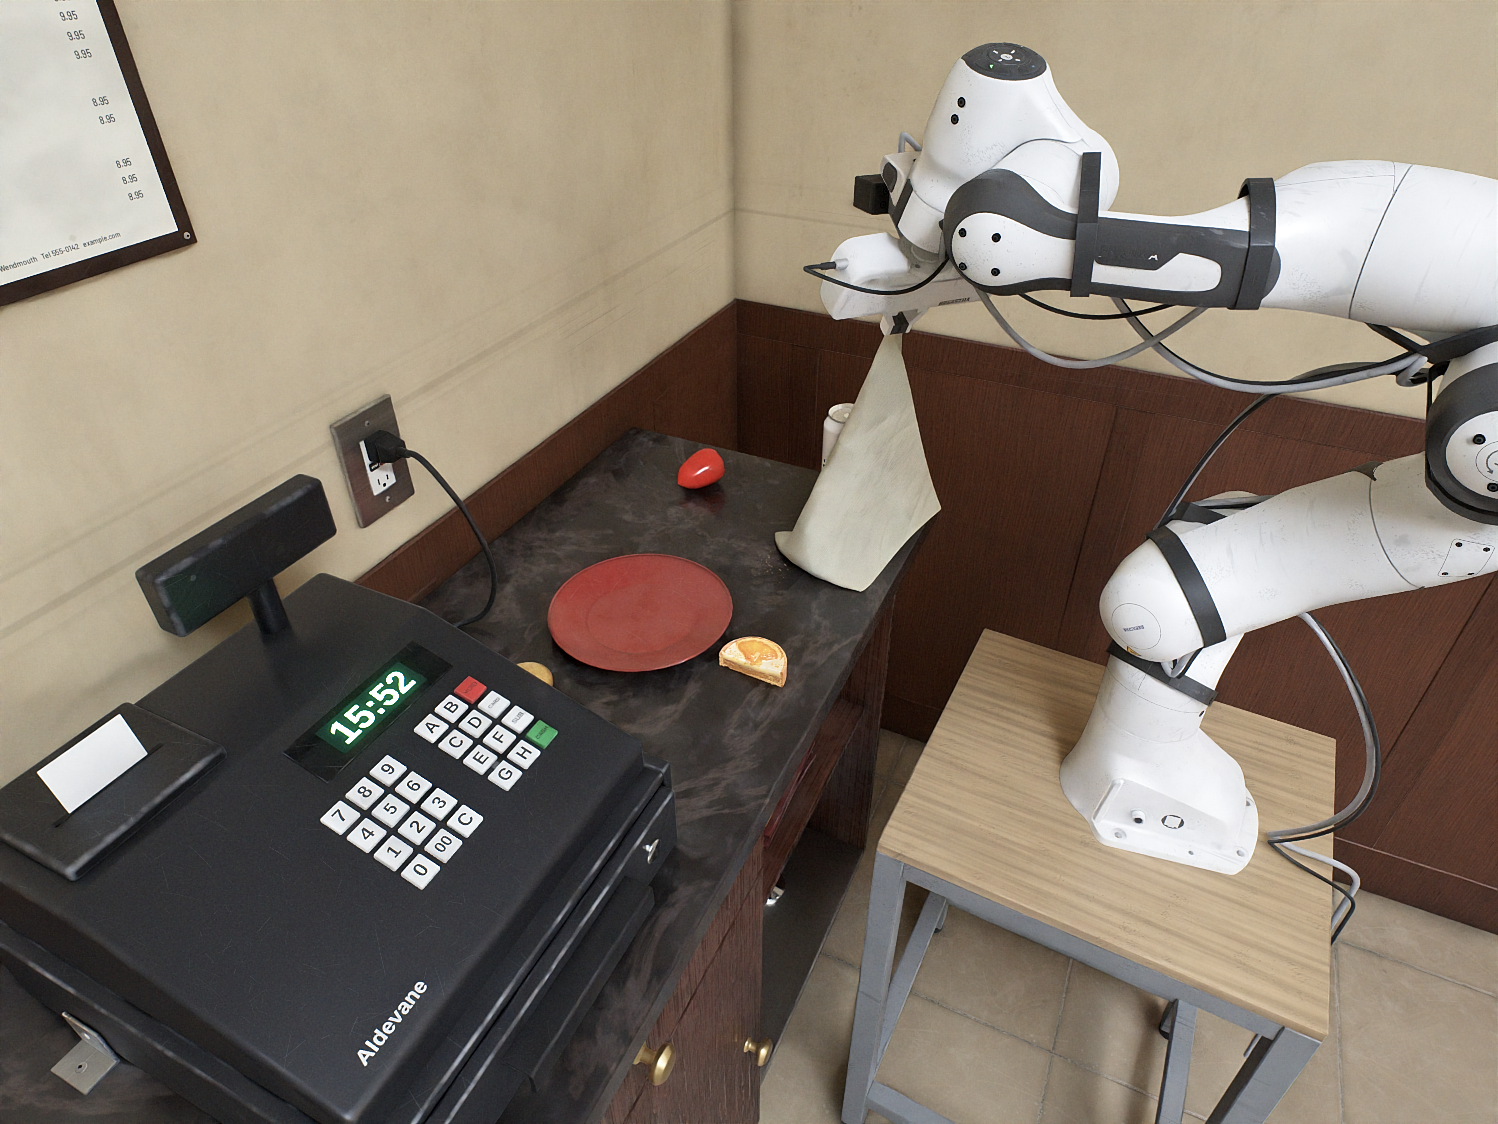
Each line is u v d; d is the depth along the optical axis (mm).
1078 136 776
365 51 885
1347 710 1662
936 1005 1663
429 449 1105
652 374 1533
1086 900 1006
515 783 723
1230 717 1228
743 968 1074
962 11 1345
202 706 720
